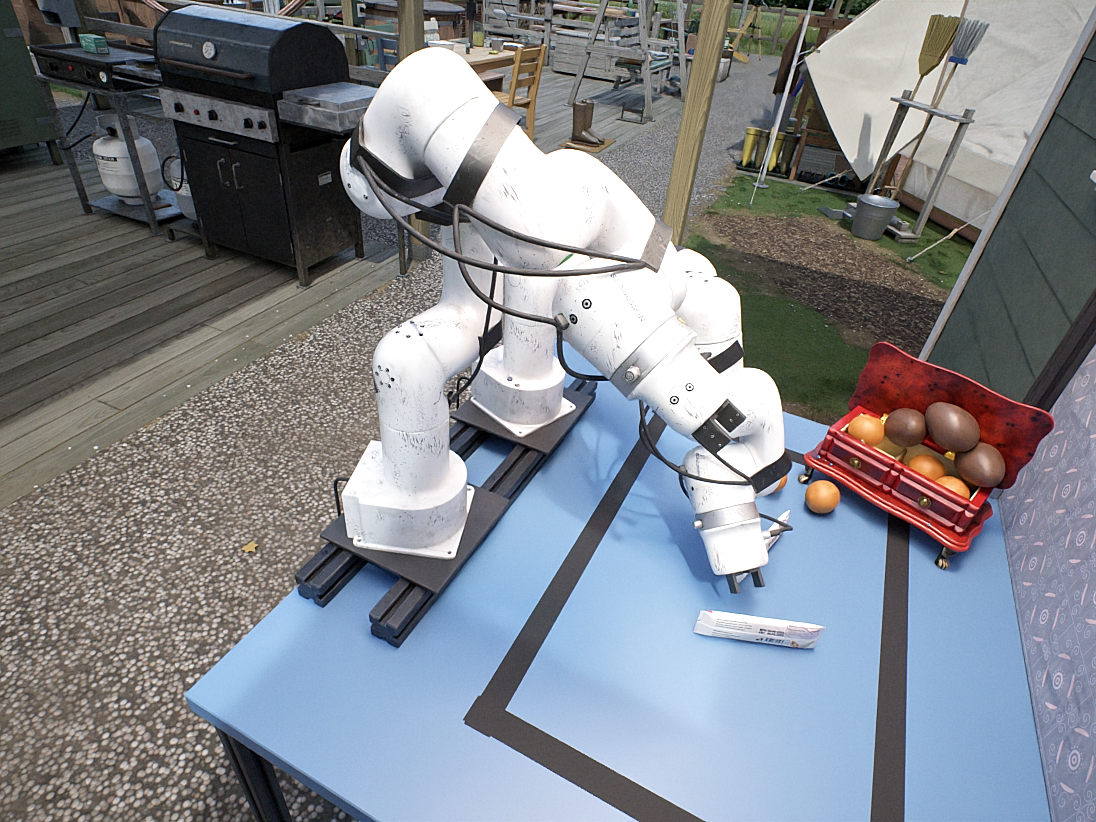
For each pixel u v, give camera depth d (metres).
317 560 0.761
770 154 5.392
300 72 2.759
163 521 1.893
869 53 5.137
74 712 1.423
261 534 1.886
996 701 0.733
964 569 0.899
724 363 0.708
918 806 0.630
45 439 2.132
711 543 0.769
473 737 0.646
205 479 2.050
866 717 0.703
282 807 0.840
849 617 0.812
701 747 0.659
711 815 0.607
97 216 3.702
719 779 0.634
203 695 0.657
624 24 7.819
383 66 4.988
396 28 7.361
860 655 0.767
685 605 0.804
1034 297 1.518
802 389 2.840
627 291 0.488
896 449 0.995
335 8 8.218
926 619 0.821
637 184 5.255
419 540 0.765
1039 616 0.785
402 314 3.070
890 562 0.897
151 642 1.576
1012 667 0.773
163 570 1.752
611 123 7.157
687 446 1.074
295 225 3.008
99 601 1.656
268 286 3.179
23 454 2.066
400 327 0.666
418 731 0.646
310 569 0.749
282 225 3.031
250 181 2.971
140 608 1.650
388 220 4.074
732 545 0.759
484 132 0.477
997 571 0.902
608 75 9.515
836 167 6.356
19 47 3.928
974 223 4.722
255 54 2.627
